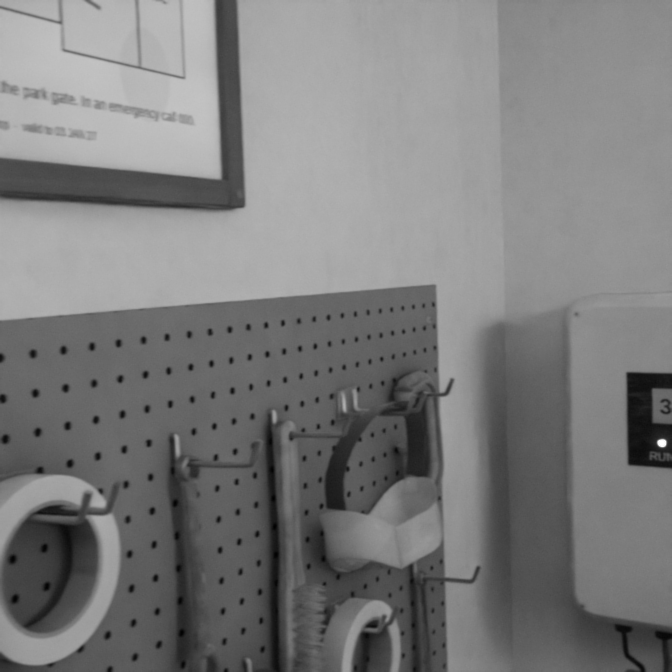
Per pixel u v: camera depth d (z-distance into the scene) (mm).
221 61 789
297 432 822
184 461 711
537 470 1351
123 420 682
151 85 724
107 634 670
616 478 1130
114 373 674
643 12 1227
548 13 1292
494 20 1322
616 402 1123
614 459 1130
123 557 683
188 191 748
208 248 798
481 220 1286
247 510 807
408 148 1104
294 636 831
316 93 938
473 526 1268
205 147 778
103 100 682
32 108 628
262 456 825
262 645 826
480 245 1284
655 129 1231
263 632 828
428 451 1068
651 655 1286
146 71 719
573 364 1147
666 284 1239
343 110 981
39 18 632
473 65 1262
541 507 1352
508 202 1343
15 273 629
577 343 1142
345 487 944
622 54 1245
